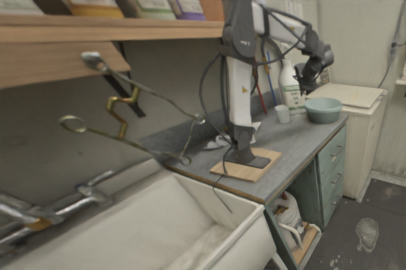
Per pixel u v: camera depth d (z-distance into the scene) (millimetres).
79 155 510
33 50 277
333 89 1388
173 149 718
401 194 1834
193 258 742
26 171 442
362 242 1416
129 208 575
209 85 775
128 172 601
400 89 1457
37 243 447
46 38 283
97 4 333
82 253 506
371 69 1438
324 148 904
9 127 407
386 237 1453
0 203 308
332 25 1336
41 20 275
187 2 451
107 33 335
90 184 510
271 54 1036
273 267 1268
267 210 629
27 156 438
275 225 713
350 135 1233
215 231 841
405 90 1448
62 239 468
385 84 1474
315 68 626
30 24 269
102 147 545
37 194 466
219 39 756
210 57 746
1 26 251
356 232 1485
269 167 664
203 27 472
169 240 711
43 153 456
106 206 541
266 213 645
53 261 464
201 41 700
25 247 437
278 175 636
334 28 1344
